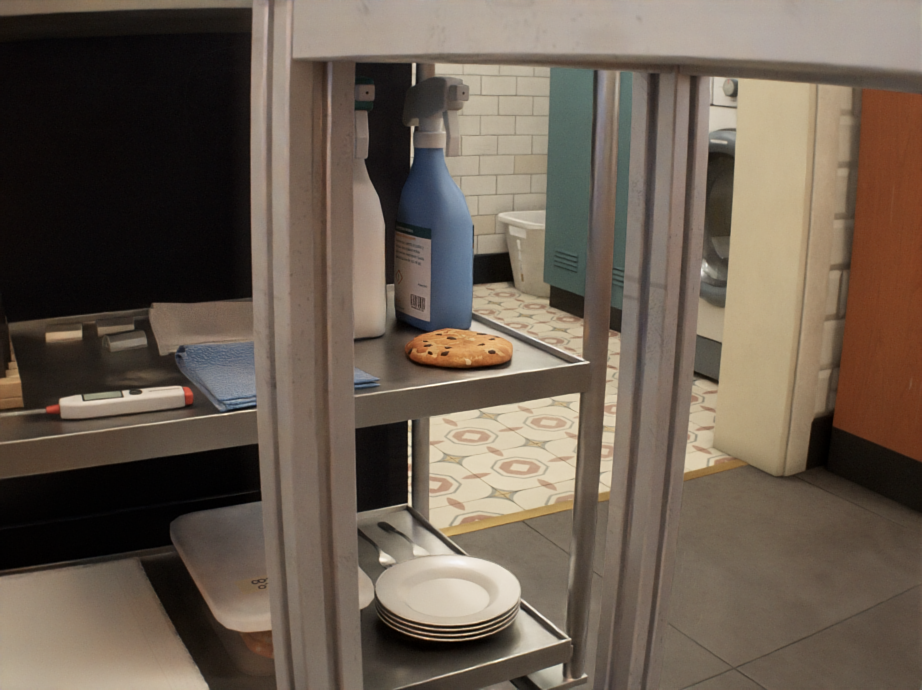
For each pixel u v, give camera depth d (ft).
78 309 3.868
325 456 1.751
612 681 2.571
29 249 3.707
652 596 2.495
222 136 4.013
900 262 5.856
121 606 3.399
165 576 3.729
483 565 3.712
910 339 5.846
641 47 0.982
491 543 5.509
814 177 5.992
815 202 6.036
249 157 4.094
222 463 4.344
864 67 0.792
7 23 2.268
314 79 1.581
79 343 3.268
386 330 3.543
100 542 4.092
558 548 5.462
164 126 3.878
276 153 1.578
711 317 8.410
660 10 0.955
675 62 1.021
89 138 3.731
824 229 6.132
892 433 6.035
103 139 3.762
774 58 0.862
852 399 6.322
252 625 2.990
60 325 3.297
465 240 3.462
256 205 1.655
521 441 7.088
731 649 4.416
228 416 2.570
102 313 3.591
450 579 3.676
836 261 6.294
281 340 1.648
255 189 1.651
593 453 3.219
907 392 5.902
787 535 5.605
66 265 3.802
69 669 2.959
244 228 4.156
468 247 3.477
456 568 3.705
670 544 2.456
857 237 6.148
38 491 3.933
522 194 12.327
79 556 4.054
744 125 6.389
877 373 6.111
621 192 9.700
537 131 12.224
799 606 4.788
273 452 1.746
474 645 3.369
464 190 11.913
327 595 1.817
